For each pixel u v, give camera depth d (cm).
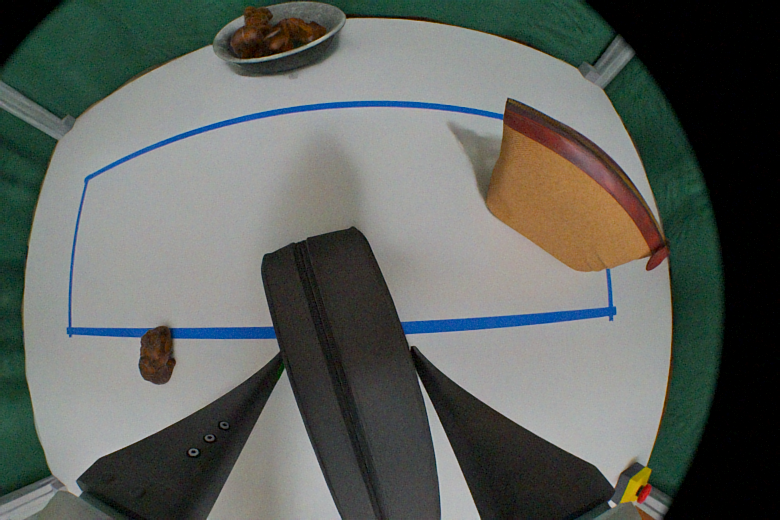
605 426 21.3
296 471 26.7
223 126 30.0
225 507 27.4
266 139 29.0
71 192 34.3
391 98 27.4
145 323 29.8
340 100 28.2
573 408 22.7
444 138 26.4
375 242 26.9
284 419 27.1
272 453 27.1
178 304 29.2
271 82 29.6
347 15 41.4
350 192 27.4
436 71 26.9
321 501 26.1
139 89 33.8
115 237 31.3
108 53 24.6
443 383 10.6
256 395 10.6
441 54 26.9
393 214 26.8
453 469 24.5
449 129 26.4
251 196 28.8
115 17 16.3
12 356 30.9
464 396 9.3
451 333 25.5
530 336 24.3
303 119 28.6
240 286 28.3
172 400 28.8
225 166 29.5
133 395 29.7
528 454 5.3
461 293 25.6
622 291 22.1
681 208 13.1
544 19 15.9
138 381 29.6
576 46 17.0
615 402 21.3
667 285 19.5
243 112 29.8
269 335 27.7
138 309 30.0
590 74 20.2
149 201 30.8
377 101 27.6
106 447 30.3
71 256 32.9
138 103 33.3
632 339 21.3
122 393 30.0
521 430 6.5
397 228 26.7
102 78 29.9
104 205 32.2
